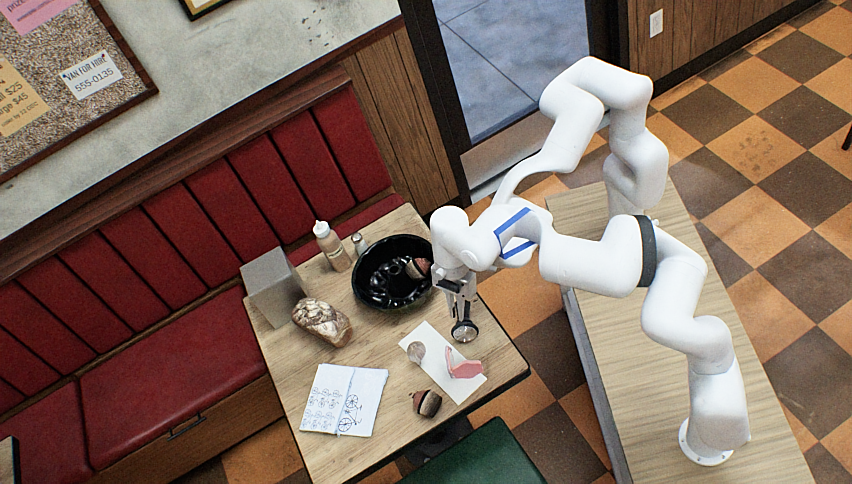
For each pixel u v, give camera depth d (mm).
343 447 1550
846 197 2449
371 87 2303
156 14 1804
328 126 2197
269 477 2374
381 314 1765
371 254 1819
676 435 1465
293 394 1680
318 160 2259
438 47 2398
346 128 2233
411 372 1630
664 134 2904
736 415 1078
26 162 1866
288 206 2316
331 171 2310
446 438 2270
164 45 1872
